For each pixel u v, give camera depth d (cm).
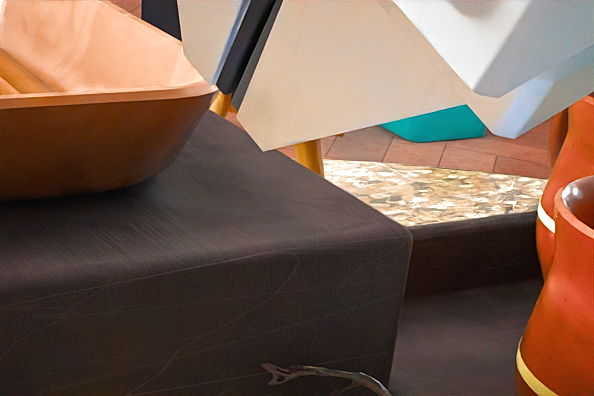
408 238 38.9
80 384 34.7
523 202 73.1
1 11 47.3
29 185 36.2
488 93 12.4
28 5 46.3
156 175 40.1
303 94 17.4
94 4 43.8
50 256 34.3
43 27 45.4
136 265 34.7
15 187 36.0
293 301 37.4
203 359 36.4
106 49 42.7
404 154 375.7
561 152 56.5
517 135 14.5
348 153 370.8
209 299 35.9
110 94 35.8
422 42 14.7
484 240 59.4
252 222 37.9
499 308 58.9
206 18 18.3
